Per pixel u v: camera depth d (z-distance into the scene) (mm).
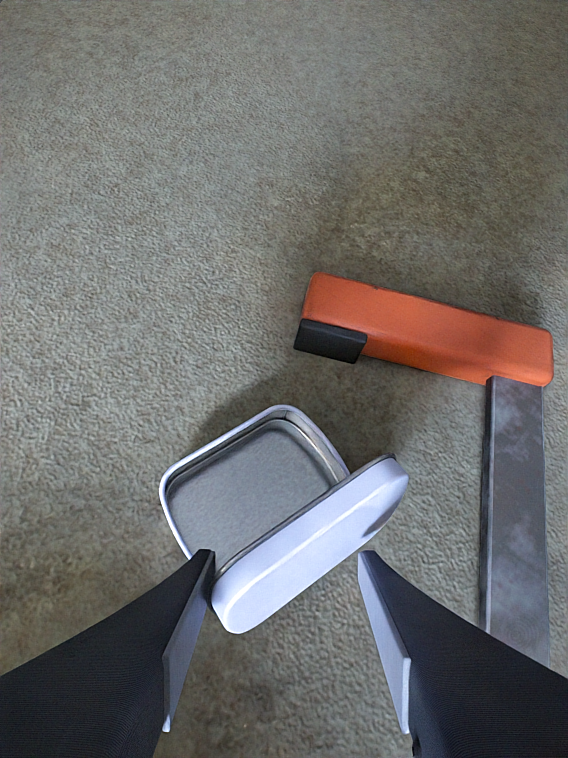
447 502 167
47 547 145
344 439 172
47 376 167
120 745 60
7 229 190
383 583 107
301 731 134
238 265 197
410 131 246
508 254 220
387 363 187
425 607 96
